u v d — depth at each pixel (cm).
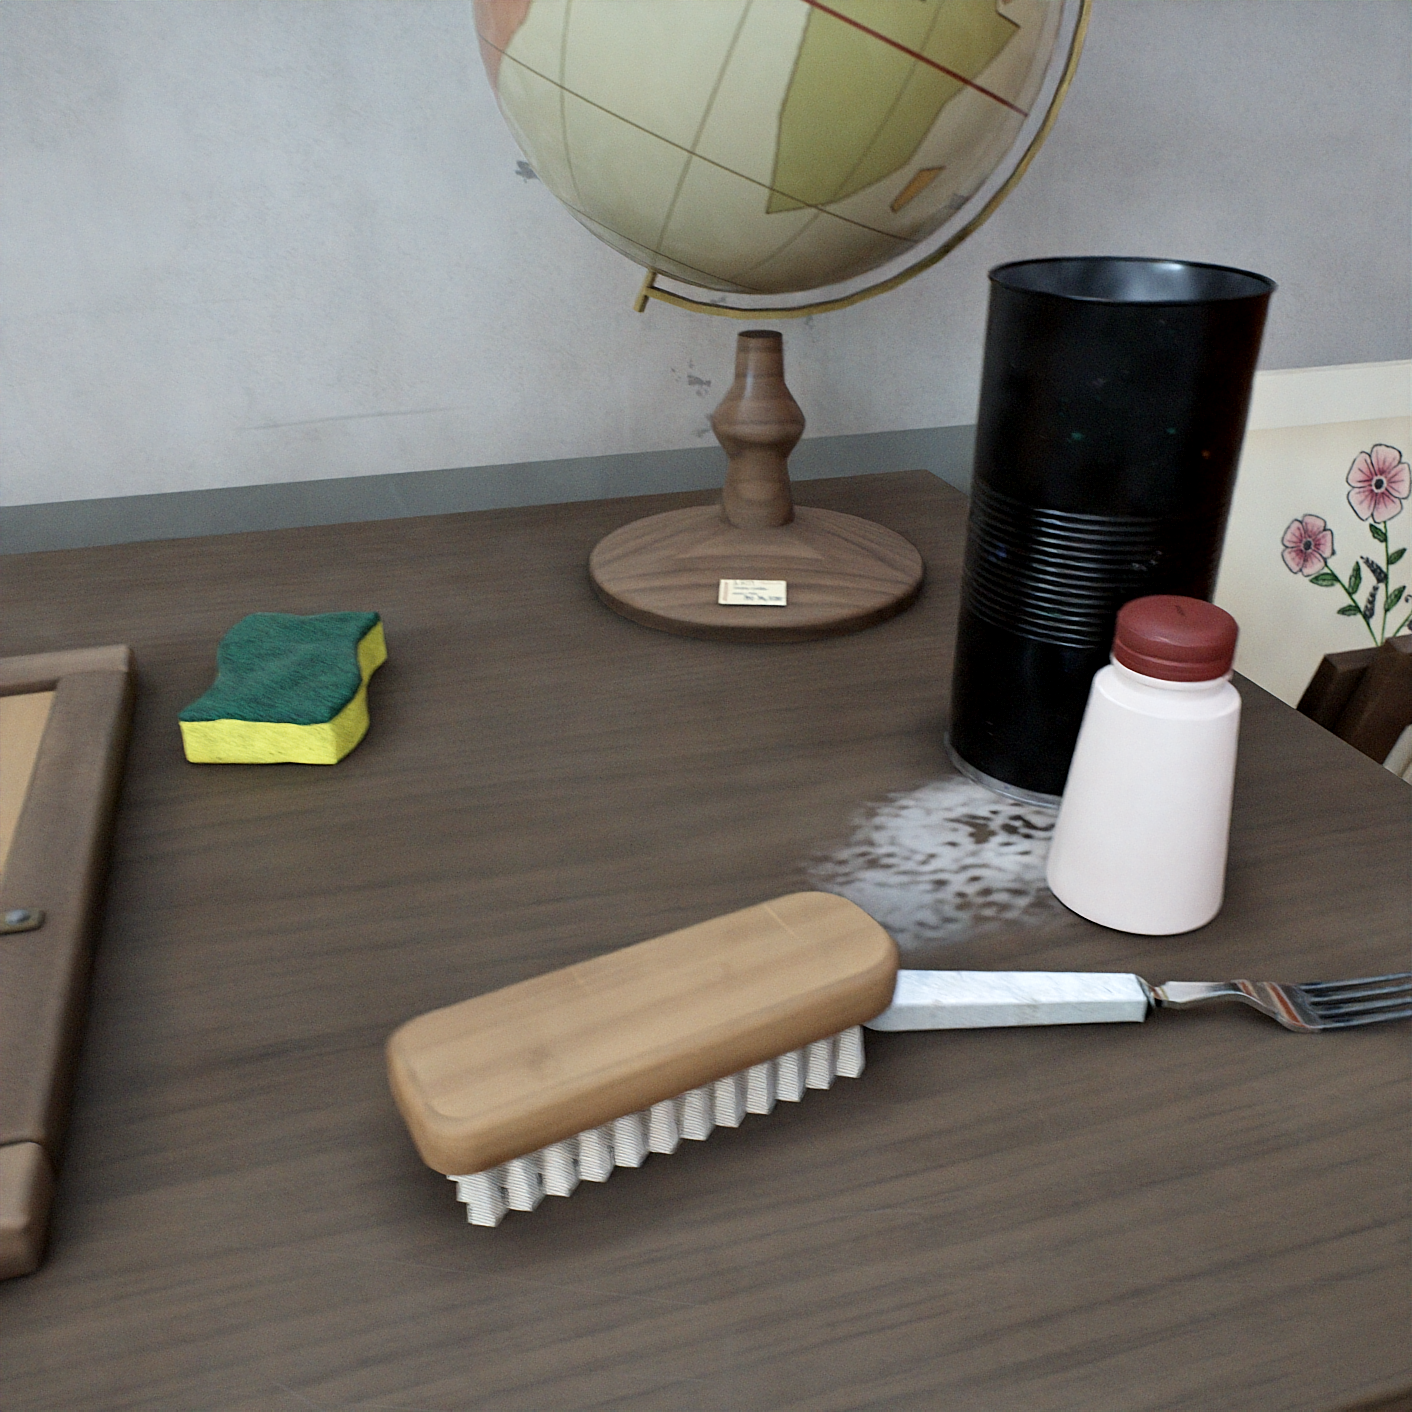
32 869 45.4
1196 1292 32.4
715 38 51.1
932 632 68.5
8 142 73.1
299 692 56.5
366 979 43.3
